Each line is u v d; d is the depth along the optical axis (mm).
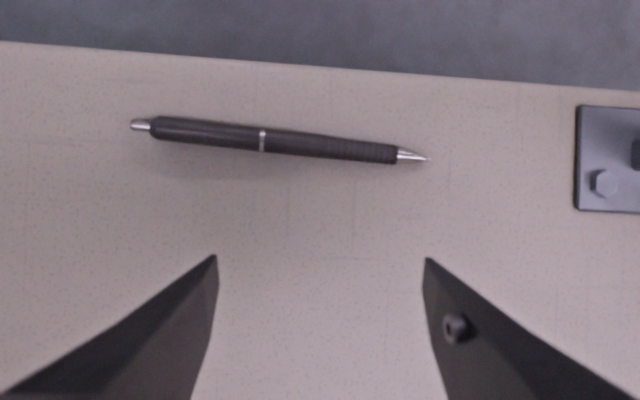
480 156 222
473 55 1164
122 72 207
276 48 1117
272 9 1118
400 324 217
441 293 107
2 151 202
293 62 1120
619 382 226
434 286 112
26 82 203
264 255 211
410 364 217
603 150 224
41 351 201
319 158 215
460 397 99
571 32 1190
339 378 213
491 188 222
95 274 204
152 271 206
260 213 212
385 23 1144
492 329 89
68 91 205
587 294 226
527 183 224
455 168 221
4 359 200
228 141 200
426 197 219
